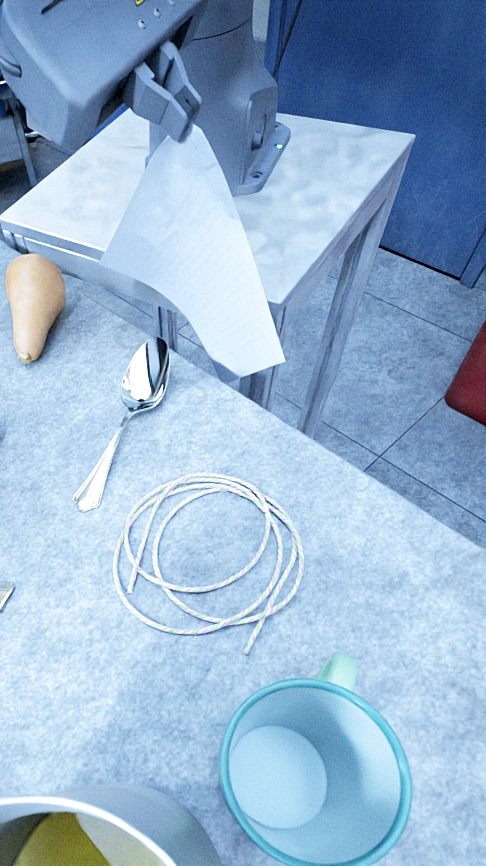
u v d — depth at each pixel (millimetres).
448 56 1285
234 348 501
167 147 371
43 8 289
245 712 229
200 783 317
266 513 390
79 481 438
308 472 412
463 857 283
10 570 406
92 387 488
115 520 415
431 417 1395
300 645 348
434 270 1660
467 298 1583
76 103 297
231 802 211
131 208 415
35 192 656
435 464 1325
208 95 511
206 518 404
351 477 404
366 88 1464
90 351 511
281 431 434
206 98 513
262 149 612
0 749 342
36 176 2266
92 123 321
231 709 335
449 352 1492
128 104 342
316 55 1503
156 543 394
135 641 365
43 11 291
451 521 1245
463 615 343
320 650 345
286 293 506
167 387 475
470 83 1288
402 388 1454
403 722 318
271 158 604
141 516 413
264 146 614
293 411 1466
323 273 577
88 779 326
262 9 1532
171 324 1083
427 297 1608
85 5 305
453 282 1623
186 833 208
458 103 1332
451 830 289
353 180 578
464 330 1524
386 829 204
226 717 333
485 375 1255
